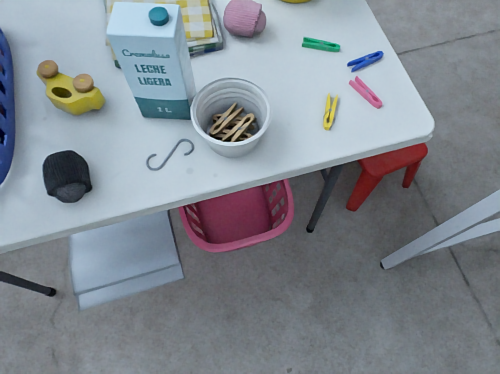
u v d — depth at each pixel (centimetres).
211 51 71.3
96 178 60.8
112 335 119.5
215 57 71.0
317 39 71.5
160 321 121.2
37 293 124.9
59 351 117.7
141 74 54.6
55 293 124.4
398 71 69.6
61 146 63.2
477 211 75.2
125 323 121.0
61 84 62.1
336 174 85.1
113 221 60.4
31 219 58.0
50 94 61.3
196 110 58.0
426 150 119.1
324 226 134.2
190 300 123.9
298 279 126.6
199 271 127.7
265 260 129.2
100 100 63.4
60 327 120.5
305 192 139.5
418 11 177.0
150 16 47.4
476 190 139.7
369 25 74.3
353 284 125.9
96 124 65.0
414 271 127.6
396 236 132.6
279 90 67.9
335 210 136.6
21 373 115.2
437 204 137.5
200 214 135.6
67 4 76.8
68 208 58.7
